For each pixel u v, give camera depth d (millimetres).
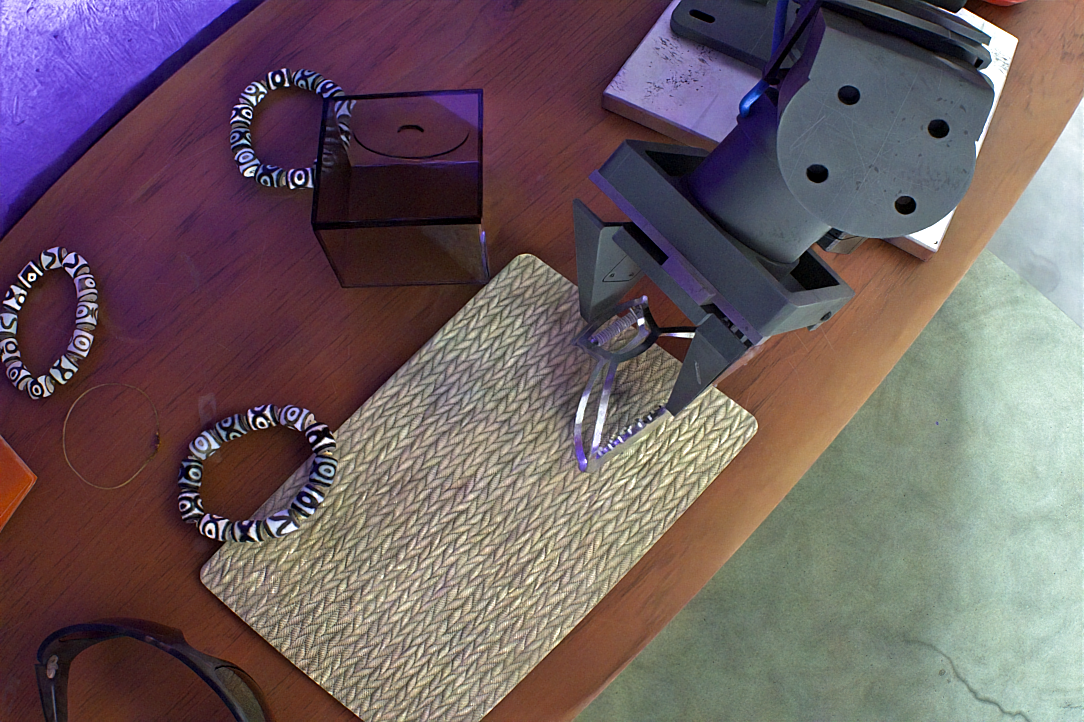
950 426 1307
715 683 1206
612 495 474
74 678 444
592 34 557
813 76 266
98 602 458
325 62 550
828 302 383
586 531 469
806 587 1243
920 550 1256
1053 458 1293
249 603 456
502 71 548
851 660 1213
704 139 516
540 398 488
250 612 455
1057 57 566
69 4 440
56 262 500
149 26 520
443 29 557
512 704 449
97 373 494
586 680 452
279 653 454
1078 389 1324
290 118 539
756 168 356
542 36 556
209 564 461
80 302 491
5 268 512
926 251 503
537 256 515
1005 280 1373
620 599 464
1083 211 1412
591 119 539
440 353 494
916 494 1279
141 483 477
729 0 532
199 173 529
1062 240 1395
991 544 1258
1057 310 1360
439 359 493
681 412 487
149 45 535
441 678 448
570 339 497
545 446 481
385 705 443
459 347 495
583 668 454
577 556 466
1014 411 1314
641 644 458
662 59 529
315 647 451
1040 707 1183
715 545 472
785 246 371
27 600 456
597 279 439
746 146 359
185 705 443
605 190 391
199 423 487
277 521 454
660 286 378
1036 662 1204
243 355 498
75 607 456
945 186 272
